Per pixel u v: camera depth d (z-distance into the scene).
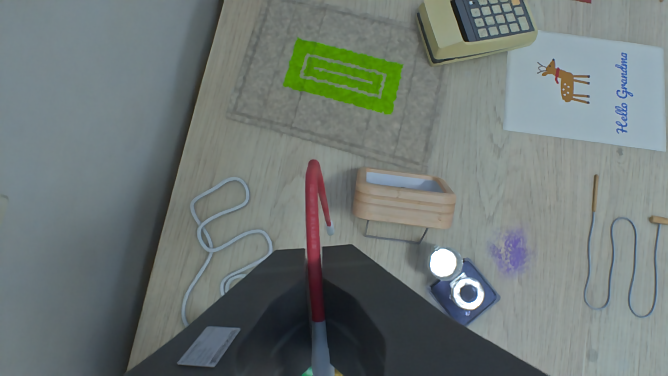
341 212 0.542
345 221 0.539
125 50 0.470
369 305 0.101
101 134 0.455
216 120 0.566
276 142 0.560
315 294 0.128
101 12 0.418
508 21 0.556
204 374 0.081
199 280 0.527
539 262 0.527
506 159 0.552
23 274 0.377
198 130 0.564
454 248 0.532
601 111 0.563
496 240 0.533
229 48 0.586
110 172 0.485
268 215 0.542
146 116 0.541
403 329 0.091
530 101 0.567
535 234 0.534
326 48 0.582
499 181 0.547
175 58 0.588
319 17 0.591
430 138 0.556
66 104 0.394
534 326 0.513
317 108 0.565
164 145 0.604
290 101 0.568
